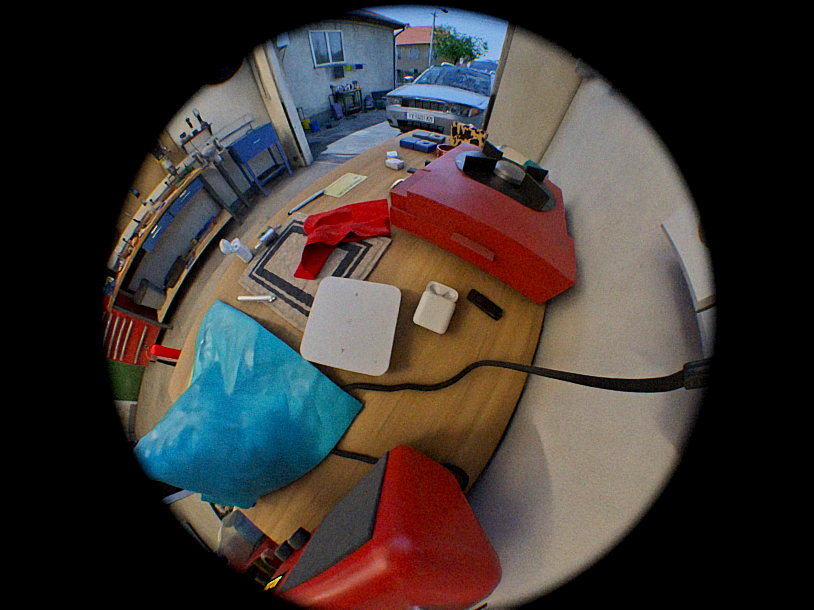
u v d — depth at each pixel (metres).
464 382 0.196
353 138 2.231
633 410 0.052
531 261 0.167
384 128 2.448
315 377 0.179
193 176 0.595
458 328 0.217
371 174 0.331
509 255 0.181
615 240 0.117
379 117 2.899
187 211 0.906
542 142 0.619
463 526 0.056
